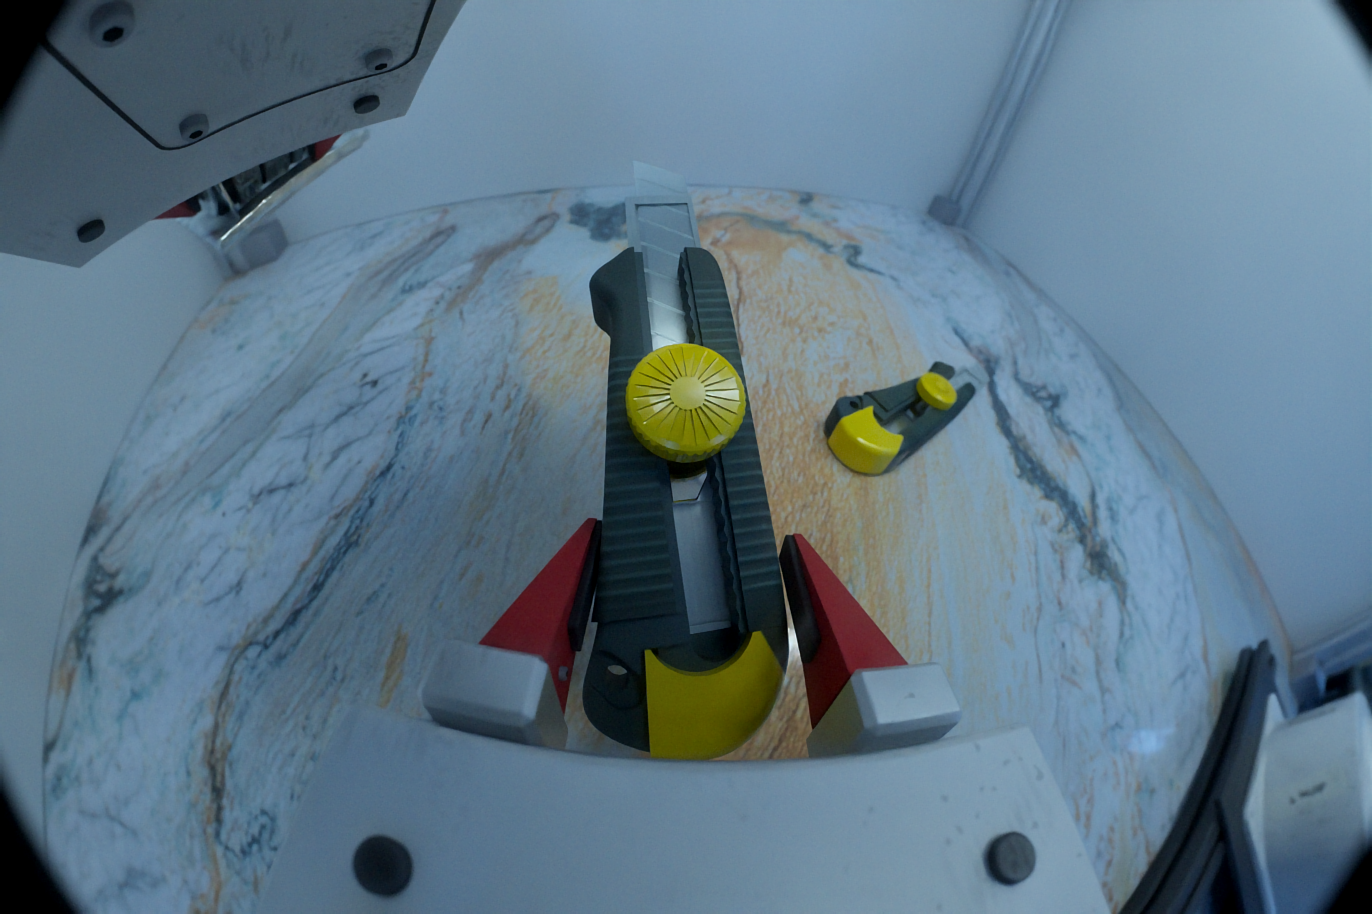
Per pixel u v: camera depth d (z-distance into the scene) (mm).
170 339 187
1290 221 129
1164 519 238
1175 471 287
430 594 145
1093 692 147
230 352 201
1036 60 328
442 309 252
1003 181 488
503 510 174
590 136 366
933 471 225
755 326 281
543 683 51
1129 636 168
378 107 59
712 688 78
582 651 144
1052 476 241
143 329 153
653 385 85
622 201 394
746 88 366
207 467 148
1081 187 374
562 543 170
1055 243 444
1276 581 194
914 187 534
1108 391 346
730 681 79
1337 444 124
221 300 237
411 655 129
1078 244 410
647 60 315
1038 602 179
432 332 237
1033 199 452
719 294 105
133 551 103
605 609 80
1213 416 278
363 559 146
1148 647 164
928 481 220
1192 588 196
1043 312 431
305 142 54
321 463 168
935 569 186
